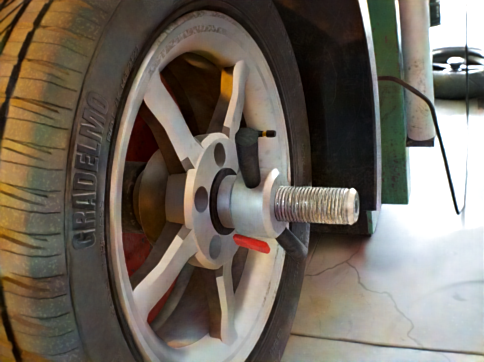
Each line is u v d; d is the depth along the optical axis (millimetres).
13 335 373
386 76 1172
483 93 2105
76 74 369
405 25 1171
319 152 984
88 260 374
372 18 1182
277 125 784
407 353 1120
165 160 562
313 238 1550
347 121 947
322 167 987
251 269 769
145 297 496
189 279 818
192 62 682
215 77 716
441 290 1259
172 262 532
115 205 437
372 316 1239
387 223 1537
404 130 1309
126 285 454
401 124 1300
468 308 1189
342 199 551
